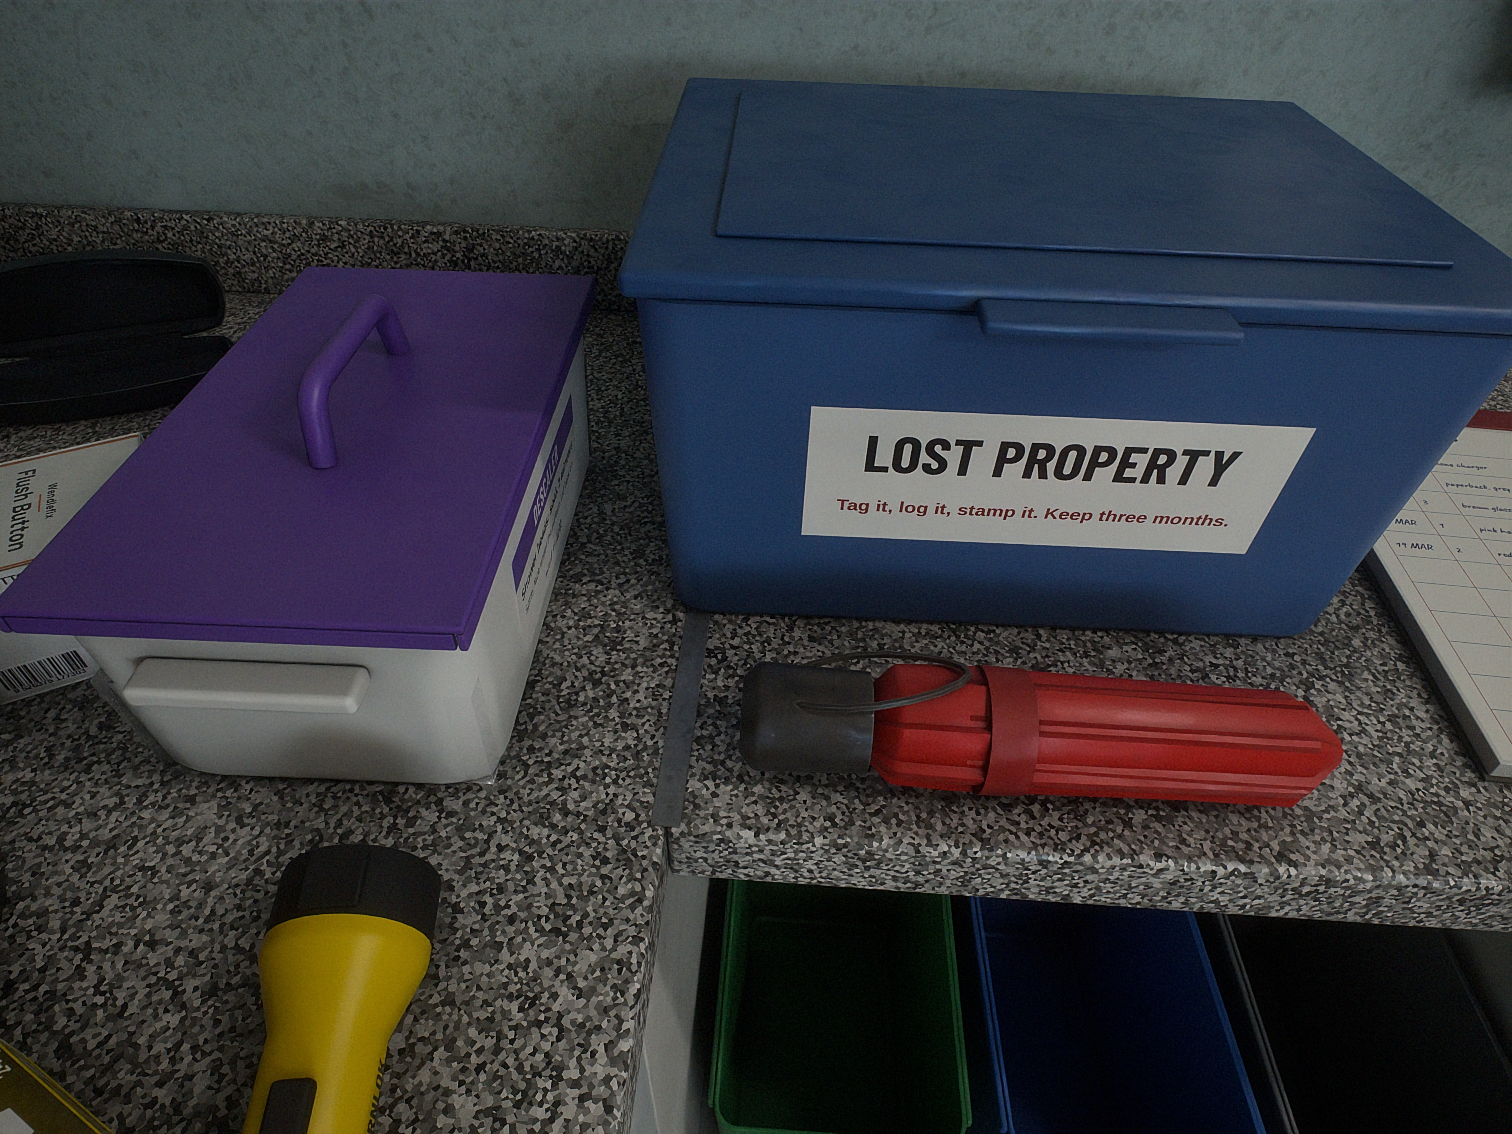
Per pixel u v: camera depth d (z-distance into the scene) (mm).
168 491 337
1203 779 345
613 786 372
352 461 353
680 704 404
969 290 314
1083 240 338
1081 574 414
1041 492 379
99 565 306
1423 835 363
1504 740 386
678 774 376
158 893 332
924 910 1014
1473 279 328
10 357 573
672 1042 660
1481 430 570
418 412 380
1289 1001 1153
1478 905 357
